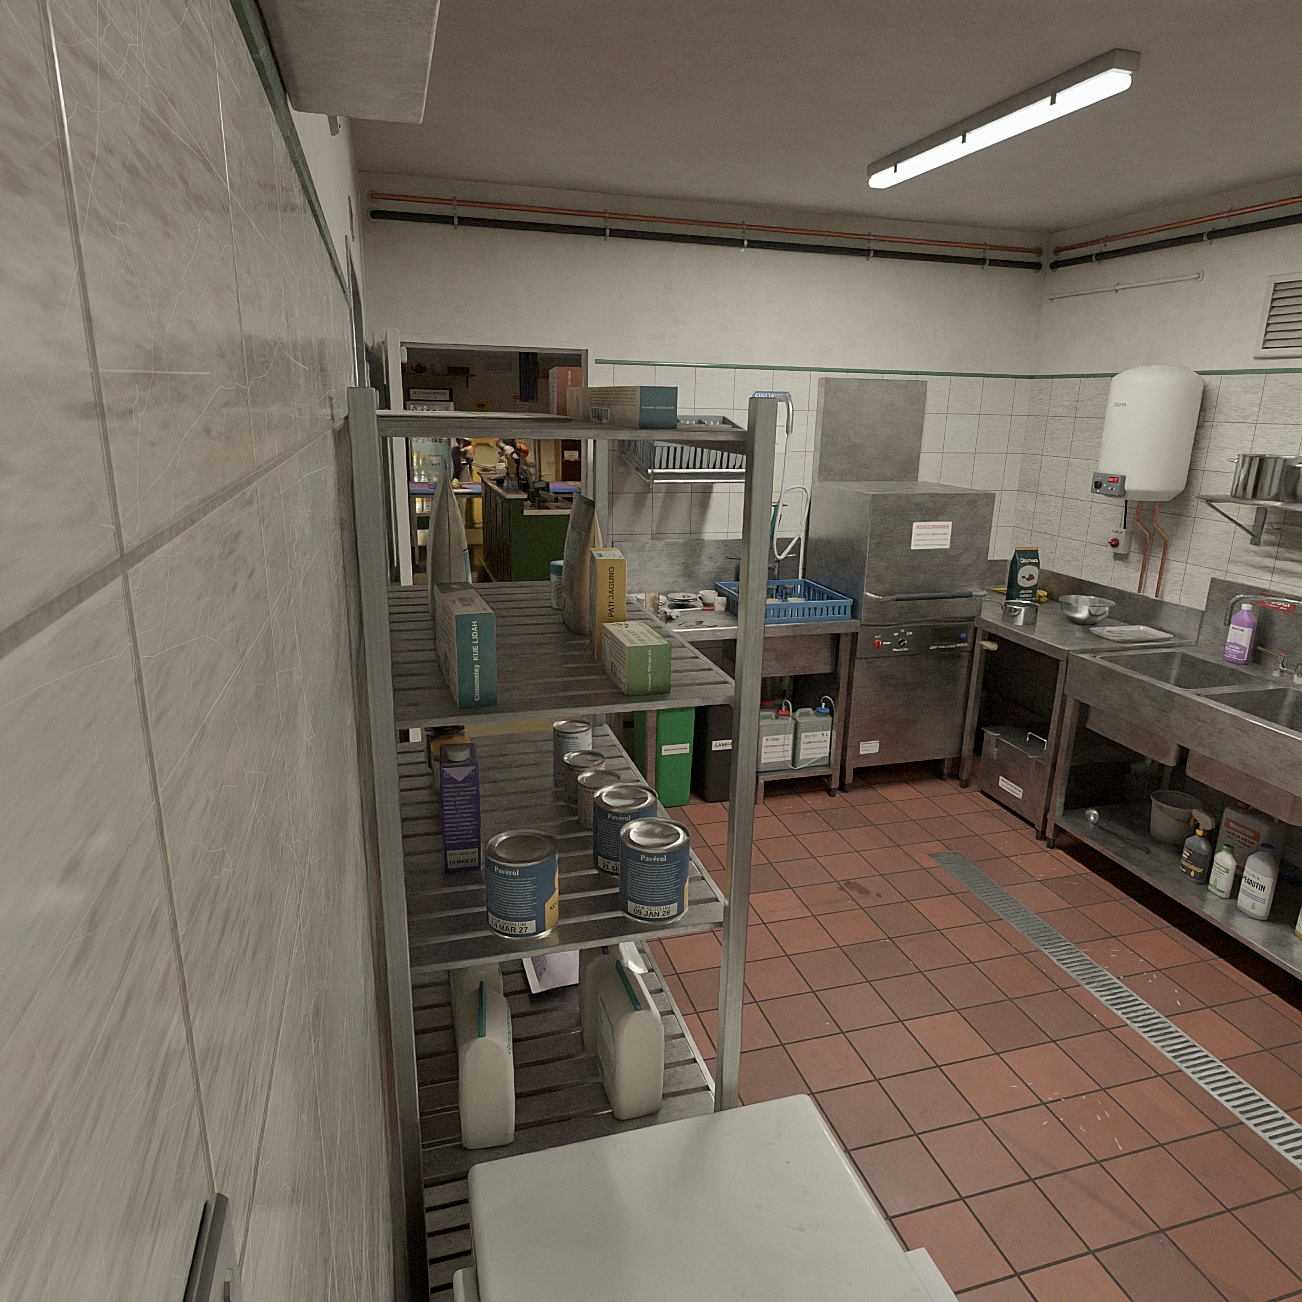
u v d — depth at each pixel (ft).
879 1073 8.270
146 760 0.601
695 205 13.088
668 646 3.786
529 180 12.046
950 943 10.300
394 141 10.339
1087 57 7.393
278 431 1.458
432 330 12.518
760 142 10.031
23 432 0.428
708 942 10.209
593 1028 4.778
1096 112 8.752
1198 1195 7.061
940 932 10.511
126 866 0.545
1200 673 11.880
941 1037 8.761
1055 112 7.990
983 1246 6.588
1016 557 14.465
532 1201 3.685
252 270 1.261
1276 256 11.166
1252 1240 6.687
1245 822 10.778
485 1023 4.147
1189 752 10.458
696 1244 3.514
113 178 0.604
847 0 6.456
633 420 3.554
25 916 0.399
